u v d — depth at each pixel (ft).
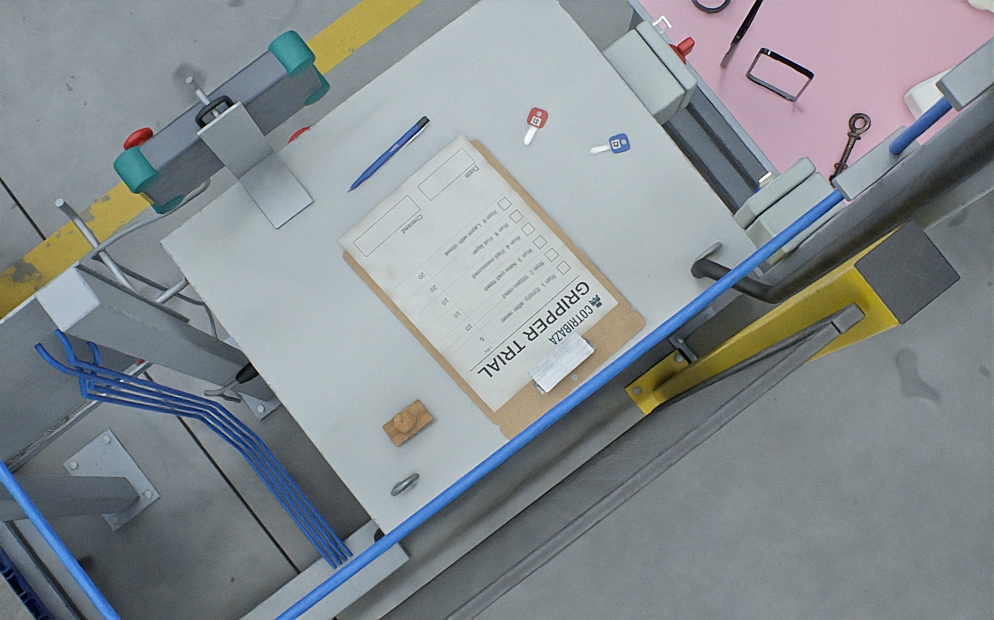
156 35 11.342
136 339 6.856
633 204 7.737
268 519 11.039
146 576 11.009
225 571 11.009
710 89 8.550
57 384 7.447
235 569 11.010
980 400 11.080
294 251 7.726
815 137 8.520
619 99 7.782
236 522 11.038
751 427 11.075
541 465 11.061
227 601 10.991
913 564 10.984
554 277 7.696
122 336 6.639
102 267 11.199
